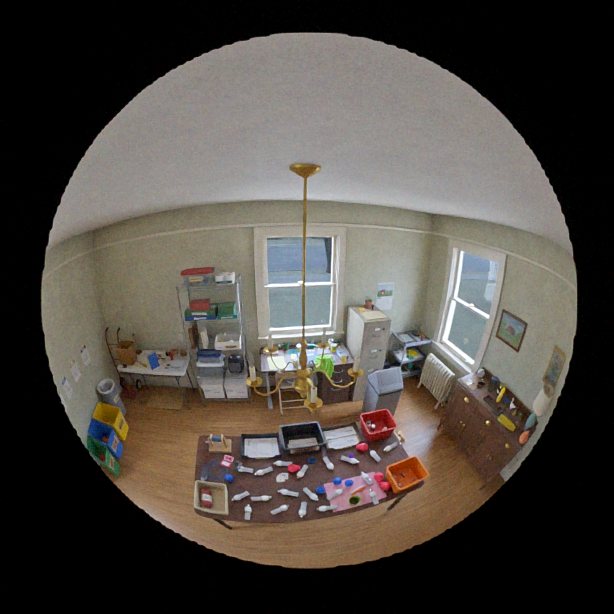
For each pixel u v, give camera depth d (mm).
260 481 1406
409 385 3645
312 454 1715
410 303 3734
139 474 1516
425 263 3548
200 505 1018
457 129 265
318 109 311
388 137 423
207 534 1017
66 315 1628
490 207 1064
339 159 699
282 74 182
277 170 908
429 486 1724
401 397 3380
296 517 1086
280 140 498
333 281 3445
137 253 2639
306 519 1069
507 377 1920
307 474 1507
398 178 922
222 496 1186
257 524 1393
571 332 783
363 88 215
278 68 164
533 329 1570
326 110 314
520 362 1733
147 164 472
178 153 468
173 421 2663
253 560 686
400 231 3287
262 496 1230
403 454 1626
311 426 1920
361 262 3333
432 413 2939
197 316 2673
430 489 1673
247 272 3076
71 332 1732
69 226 805
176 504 1334
